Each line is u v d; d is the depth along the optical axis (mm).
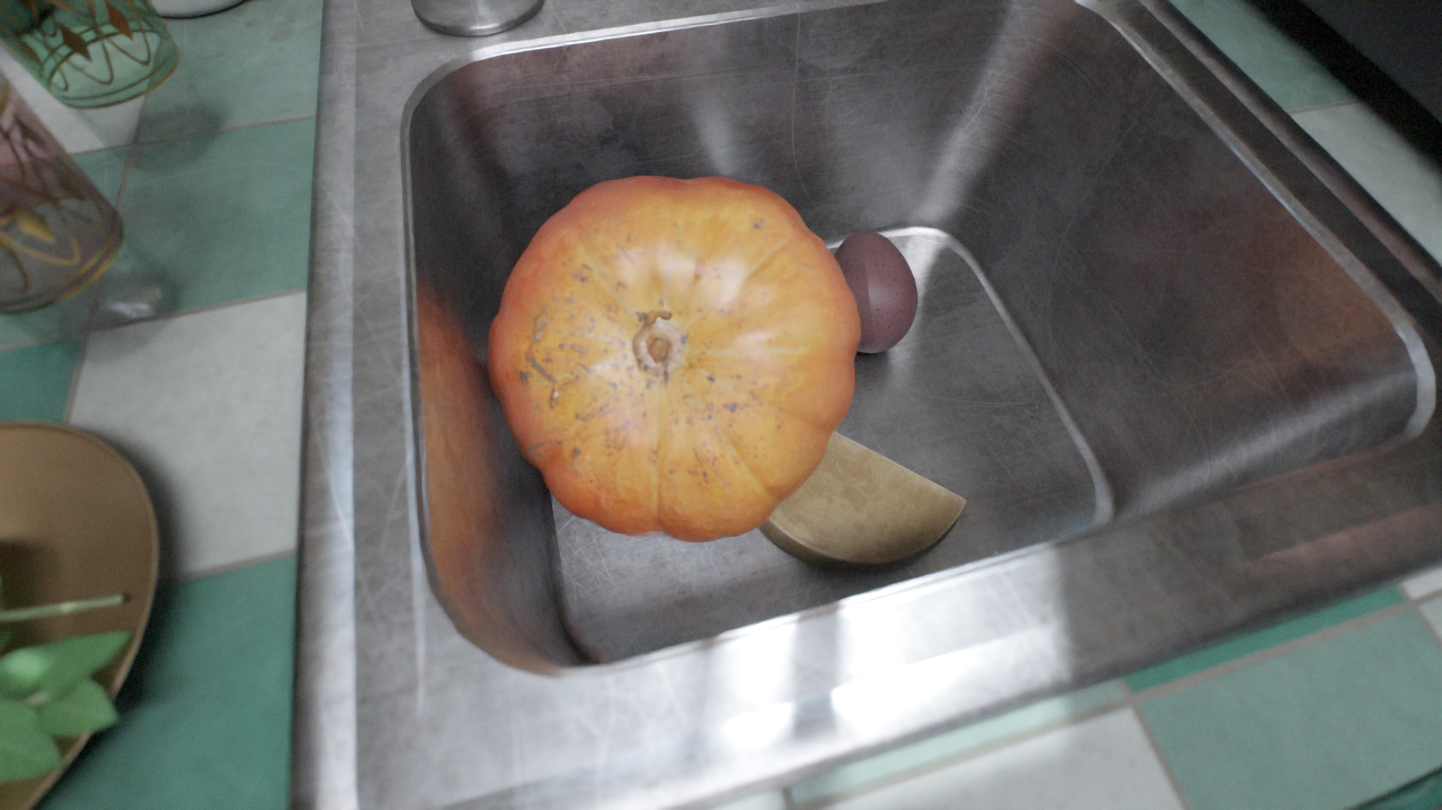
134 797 160
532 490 363
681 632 345
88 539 185
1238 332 302
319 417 208
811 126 394
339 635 177
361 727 167
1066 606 187
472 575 223
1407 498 206
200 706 170
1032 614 186
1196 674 181
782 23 336
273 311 233
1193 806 165
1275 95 310
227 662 176
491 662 176
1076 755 170
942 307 455
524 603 282
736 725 169
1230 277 301
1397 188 281
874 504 353
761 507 298
